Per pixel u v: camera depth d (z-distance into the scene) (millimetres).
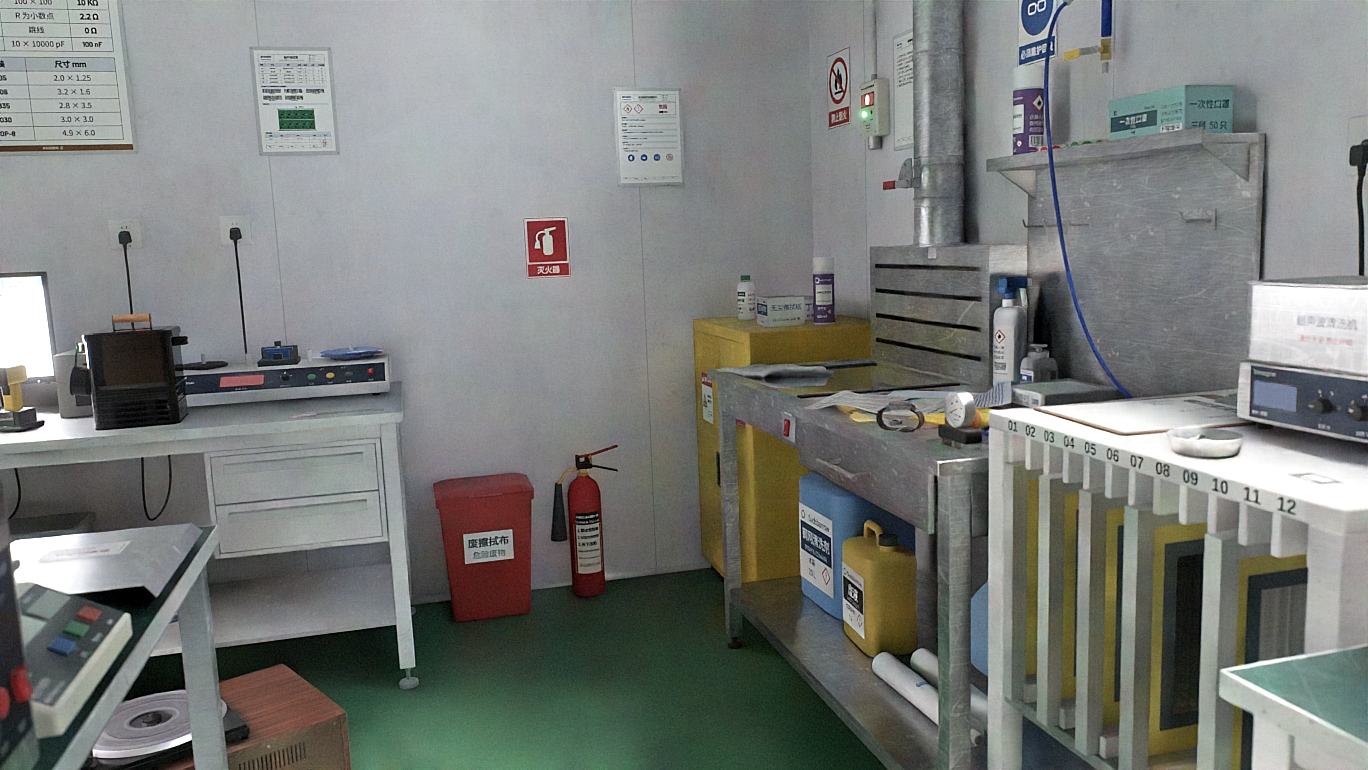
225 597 2981
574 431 3468
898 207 2976
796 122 3536
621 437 3514
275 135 3100
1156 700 1342
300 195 3147
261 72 3068
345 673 2852
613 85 3355
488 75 3248
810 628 2575
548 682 2742
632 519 3562
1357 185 1478
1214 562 1149
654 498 3573
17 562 1069
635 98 3371
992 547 1610
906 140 2883
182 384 2678
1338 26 1560
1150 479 1300
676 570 3616
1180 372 1910
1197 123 1722
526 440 3428
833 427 2009
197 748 1576
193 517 3184
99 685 1012
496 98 3264
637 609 3257
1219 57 1788
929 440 1779
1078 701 1412
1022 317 2273
